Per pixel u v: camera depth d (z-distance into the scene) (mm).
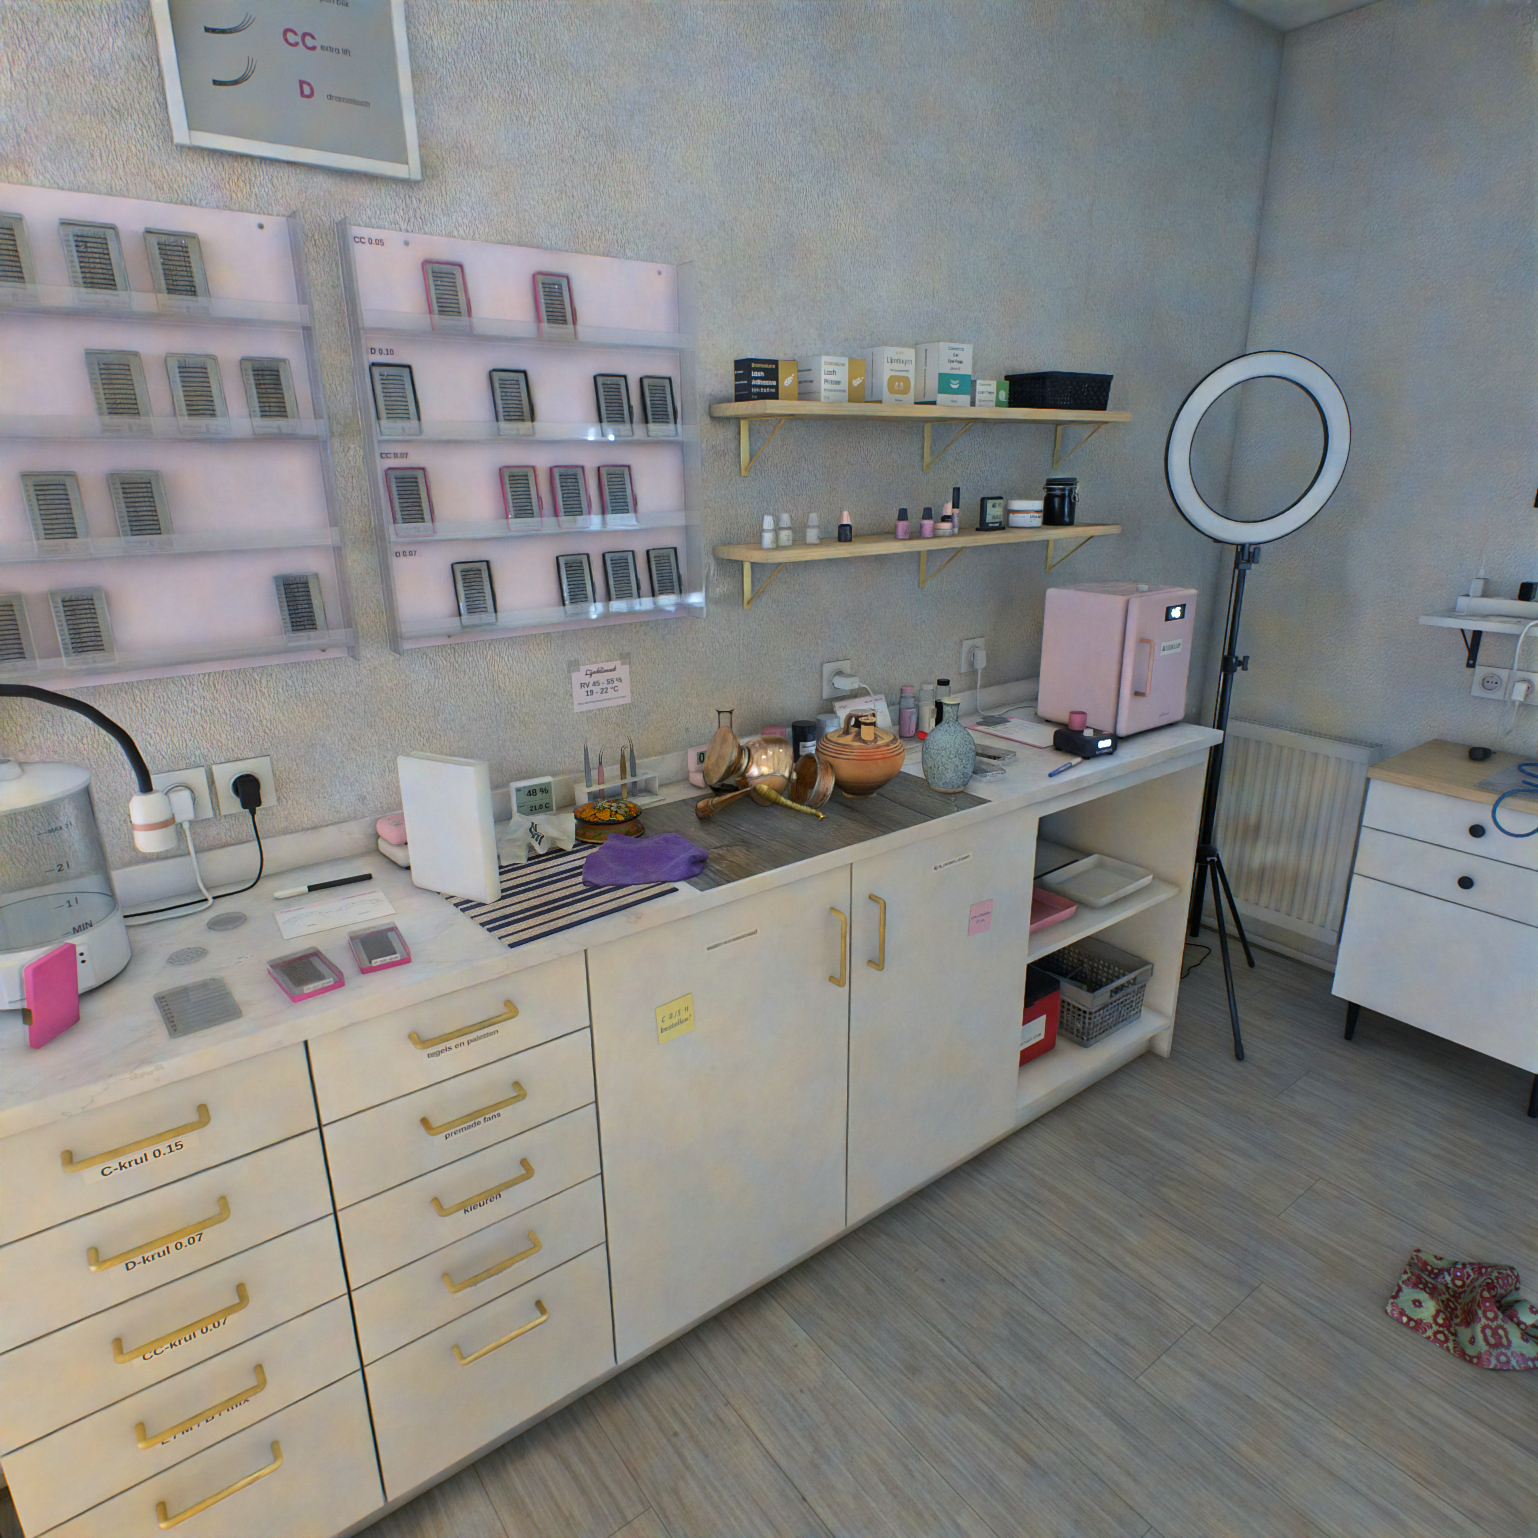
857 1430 1612
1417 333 2537
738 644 2024
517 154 1545
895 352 1944
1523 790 2207
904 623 2299
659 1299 1637
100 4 1213
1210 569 3043
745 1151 1679
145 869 1450
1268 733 2944
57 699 1018
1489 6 2301
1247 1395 1665
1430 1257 1941
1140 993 2529
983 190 2137
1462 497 2526
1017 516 2298
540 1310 1465
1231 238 2713
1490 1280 1790
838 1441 1594
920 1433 1606
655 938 1455
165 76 1253
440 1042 1241
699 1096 1584
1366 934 2529
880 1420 1629
